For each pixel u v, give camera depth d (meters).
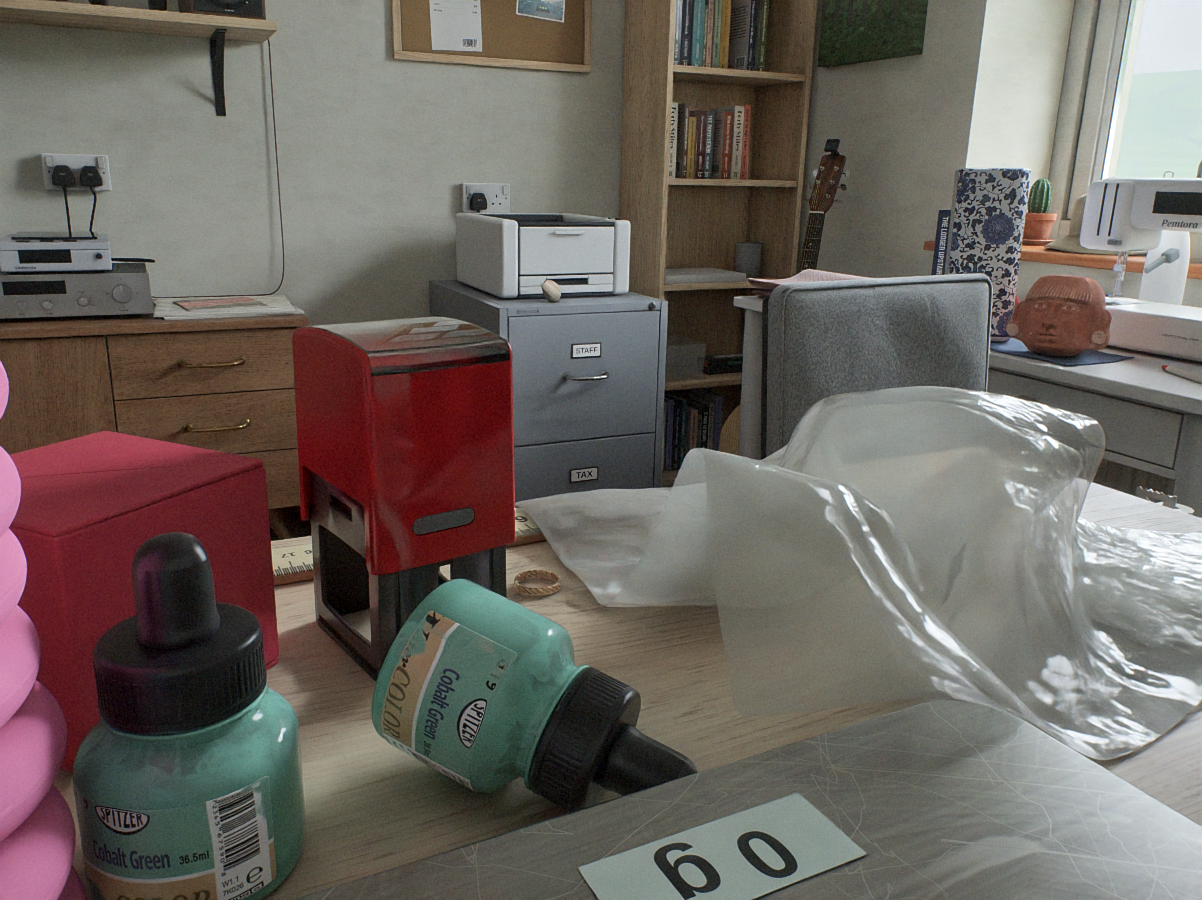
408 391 0.299
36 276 2.097
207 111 2.497
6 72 2.296
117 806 0.208
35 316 2.115
